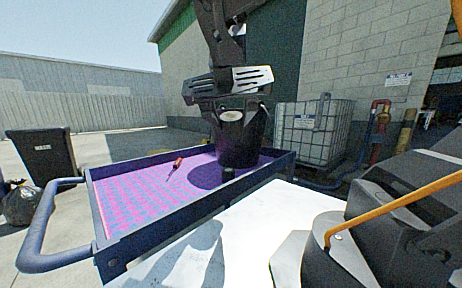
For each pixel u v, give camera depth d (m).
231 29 0.184
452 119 11.450
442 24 1.970
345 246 0.161
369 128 2.452
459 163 0.111
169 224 0.314
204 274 0.214
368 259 0.147
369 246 0.147
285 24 3.697
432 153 0.133
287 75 3.881
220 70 0.216
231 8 0.148
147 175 0.630
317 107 2.199
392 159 0.164
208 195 0.380
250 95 0.247
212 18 0.152
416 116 2.263
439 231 0.099
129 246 0.264
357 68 2.666
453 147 0.125
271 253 0.243
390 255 0.121
